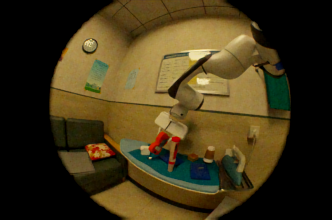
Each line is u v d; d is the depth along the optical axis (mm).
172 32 825
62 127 347
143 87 839
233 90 477
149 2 489
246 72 430
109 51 956
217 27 558
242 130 412
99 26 543
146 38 1060
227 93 483
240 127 422
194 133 561
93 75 831
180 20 824
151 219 233
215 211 112
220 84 516
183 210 383
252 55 117
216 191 162
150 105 761
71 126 470
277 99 229
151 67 842
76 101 638
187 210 378
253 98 395
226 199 165
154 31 1020
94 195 246
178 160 409
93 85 868
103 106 1085
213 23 582
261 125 338
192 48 663
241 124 422
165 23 959
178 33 777
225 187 172
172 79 690
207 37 605
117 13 567
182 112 412
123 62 1204
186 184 219
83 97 741
